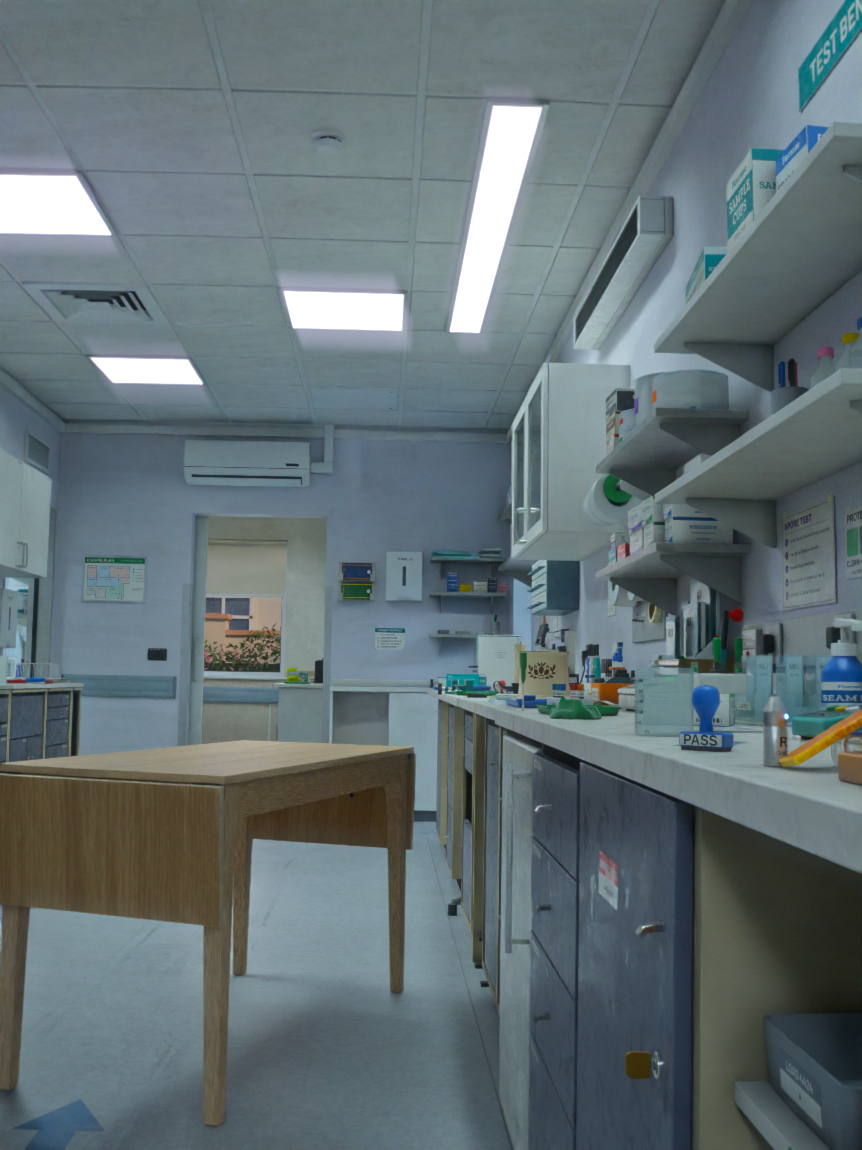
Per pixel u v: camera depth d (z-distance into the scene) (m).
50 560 7.879
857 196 1.786
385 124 3.668
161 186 4.159
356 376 6.798
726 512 2.560
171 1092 2.591
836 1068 0.967
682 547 2.735
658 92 3.429
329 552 8.050
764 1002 0.985
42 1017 3.132
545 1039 1.757
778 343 2.572
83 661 7.907
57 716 6.256
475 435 8.135
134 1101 2.528
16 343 6.182
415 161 3.949
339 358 6.418
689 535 2.755
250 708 11.090
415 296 5.348
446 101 3.512
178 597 7.975
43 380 6.978
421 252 4.790
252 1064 2.798
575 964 1.509
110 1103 2.511
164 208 4.359
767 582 2.623
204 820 2.413
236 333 5.968
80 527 7.988
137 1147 2.276
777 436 1.899
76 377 6.894
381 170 4.008
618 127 3.658
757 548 2.699
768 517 2.563
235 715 11.078
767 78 2.660
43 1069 2.715
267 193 4.213
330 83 3.411
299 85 3.424
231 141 3.798
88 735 7.864
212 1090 2.397
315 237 4.655
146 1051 2.874
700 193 3.243
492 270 4.954
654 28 3.082
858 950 0.993
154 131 3.728
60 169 4.030
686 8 2.982
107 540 7.989
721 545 2.740
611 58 3.242
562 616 5.661
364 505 8.091
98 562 7.969
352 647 7.998
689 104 3.309
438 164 3.953
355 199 4.259
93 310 5.592
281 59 3.276
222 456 7.871
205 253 4.830
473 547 8.098
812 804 0.673
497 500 8.136
